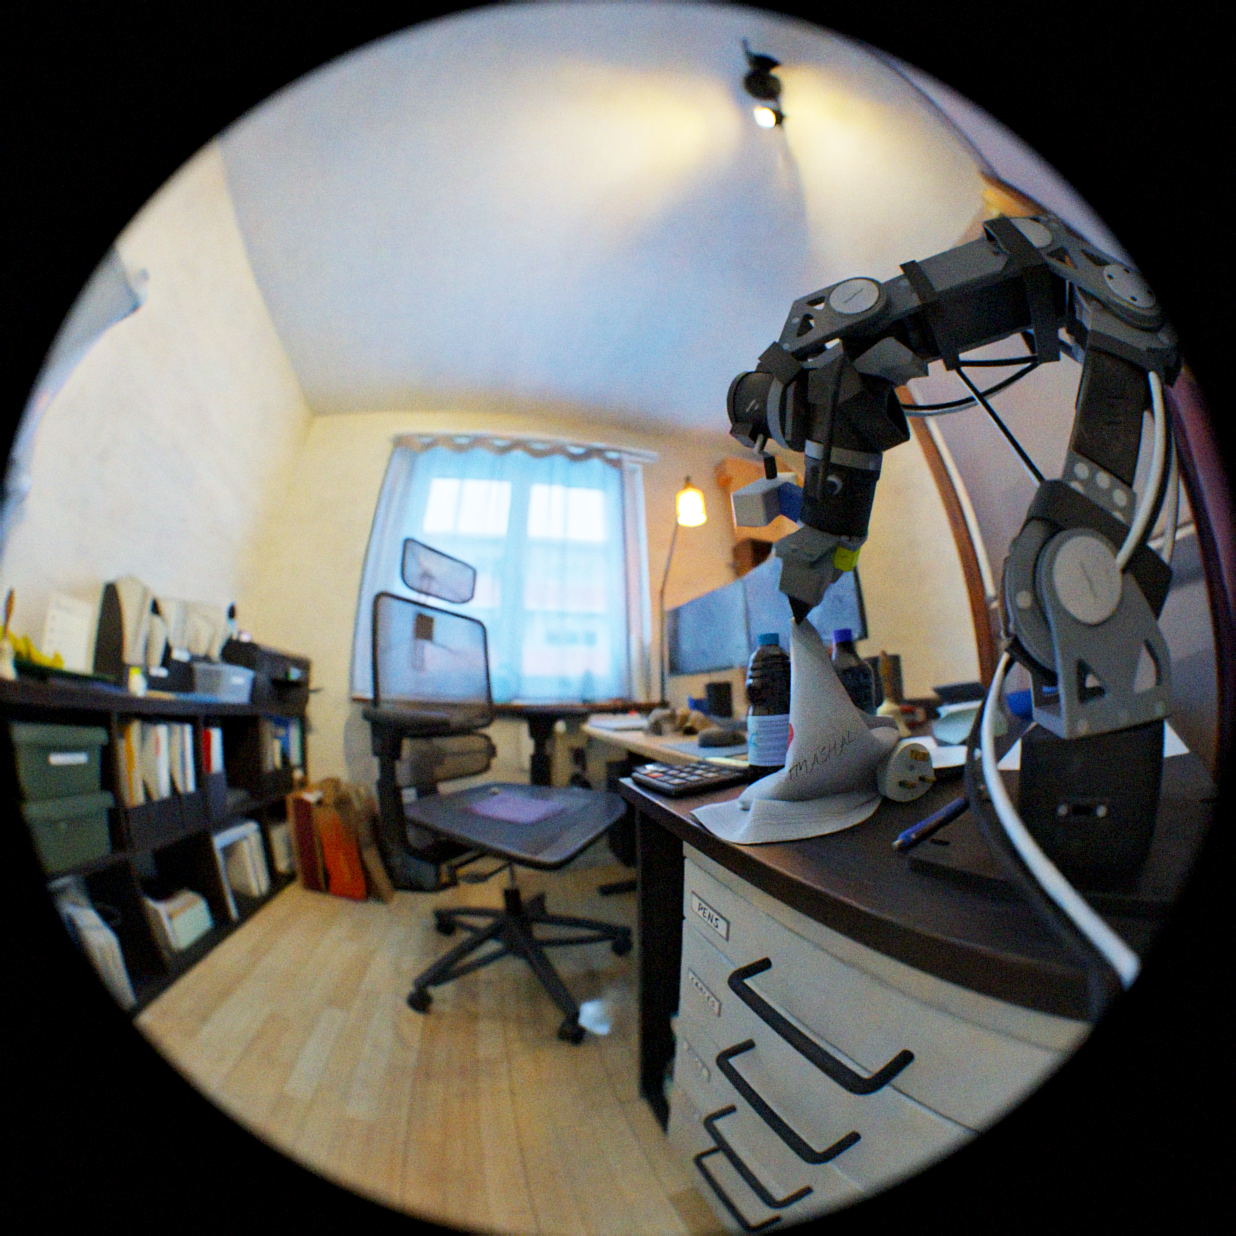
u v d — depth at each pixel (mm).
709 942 246
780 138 389
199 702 589
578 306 1237
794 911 165
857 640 716
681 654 1609
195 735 566
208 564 897
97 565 310
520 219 781
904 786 212
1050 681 88
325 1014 338
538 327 1336
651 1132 203
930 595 1827
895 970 87
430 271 927
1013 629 101
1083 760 58
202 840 489
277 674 1045
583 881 1380
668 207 756
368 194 486
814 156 421
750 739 350
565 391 1783
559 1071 366
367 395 1535
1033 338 92
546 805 883
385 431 1688
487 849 576
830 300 156
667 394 1823
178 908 280
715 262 990
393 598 925
